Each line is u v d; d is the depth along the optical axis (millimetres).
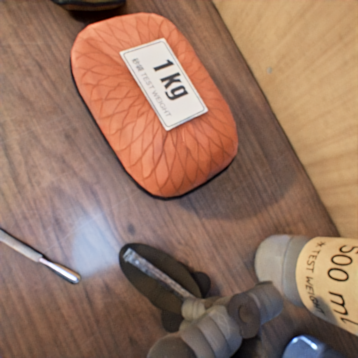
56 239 183
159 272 186
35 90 201
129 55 165
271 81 259
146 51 170
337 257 143
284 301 226
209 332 83
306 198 259
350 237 257
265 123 264
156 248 203
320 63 205
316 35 198
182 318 189
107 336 179
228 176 237
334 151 229
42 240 180
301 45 213
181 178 172
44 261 173
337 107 209
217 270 214
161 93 166
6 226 175
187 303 139
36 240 179
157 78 168
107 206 198
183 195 190
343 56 187
